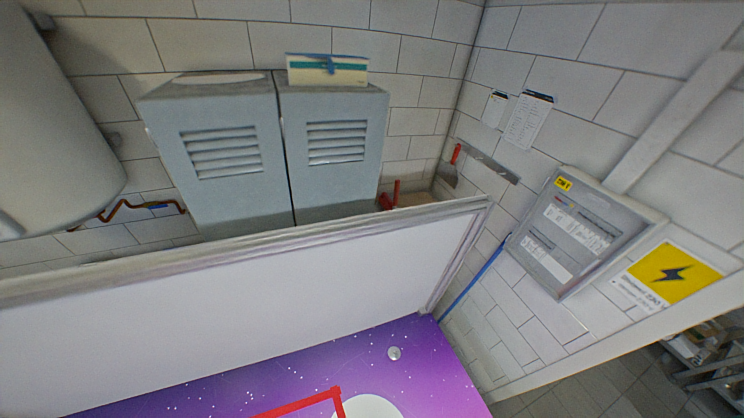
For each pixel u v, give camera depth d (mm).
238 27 676
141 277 442
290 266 646
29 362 525
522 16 749
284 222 749
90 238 933
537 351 942
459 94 1123
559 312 830
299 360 1041
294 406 898
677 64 450
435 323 1239
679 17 430
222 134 510
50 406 693
